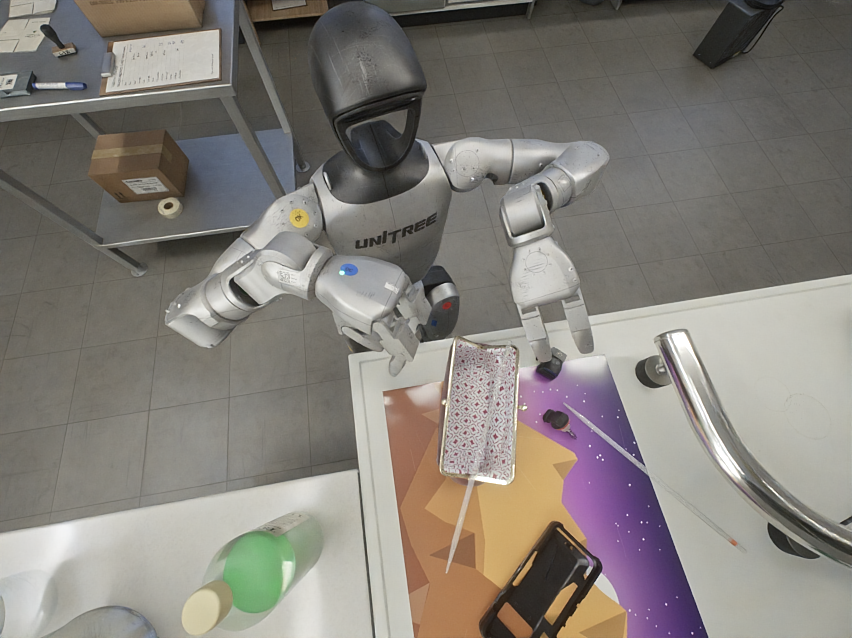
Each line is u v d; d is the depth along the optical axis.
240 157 1.674
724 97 2.169
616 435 0.597
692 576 0.526
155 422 1.467
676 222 1.834
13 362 1.558
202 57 0.995
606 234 1.807
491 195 1.894
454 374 0.631
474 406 0.611
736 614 0.510
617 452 0.587
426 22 2.401
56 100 0.939
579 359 0.644
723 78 2.230
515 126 2.077
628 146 2.023
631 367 0.641
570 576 0.516
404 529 0.546
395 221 0.530
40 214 1.843
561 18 2.445
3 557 0.533
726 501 0.562
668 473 0.577
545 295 0.462
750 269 1.735
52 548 0.537
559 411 0.583
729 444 0.492
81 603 0.512
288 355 1.572
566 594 0.516
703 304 0.683
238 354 1.573
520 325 1.626
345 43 0.326
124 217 1.549
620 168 1.964
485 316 1.642
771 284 1.706
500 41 2.355
